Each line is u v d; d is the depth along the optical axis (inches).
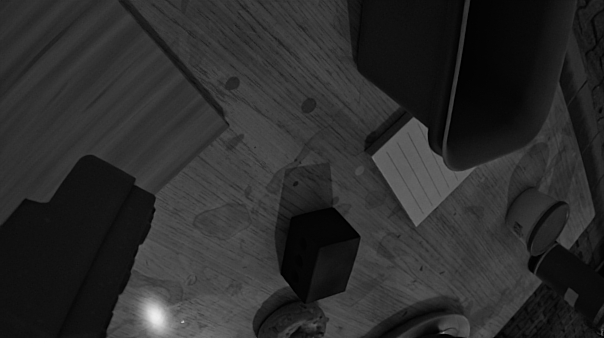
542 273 34.45
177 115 15.26
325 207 21.11
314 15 16.50
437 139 14.37
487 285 33.47
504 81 16.83
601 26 83.50
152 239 17.47
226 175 17.80
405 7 14.99
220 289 20.35
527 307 130.23
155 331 19.66
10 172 13.24
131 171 15.33
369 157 20.76
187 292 19.51
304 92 17.79
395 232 24.50
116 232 2.03
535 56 15.61
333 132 19.36
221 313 21.08
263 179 18.73
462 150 15.15
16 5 11.32
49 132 13.37
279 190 19.38
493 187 27.40
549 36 15.04
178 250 18.29
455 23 12.64
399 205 23.62
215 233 18.80
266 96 17.08
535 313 137.58
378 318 27.80
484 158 15.36
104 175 2.24
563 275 32.98
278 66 16.76
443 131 14.18
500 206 28.90
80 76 13.13
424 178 22.82
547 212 27.52
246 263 20.37
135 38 13.45
